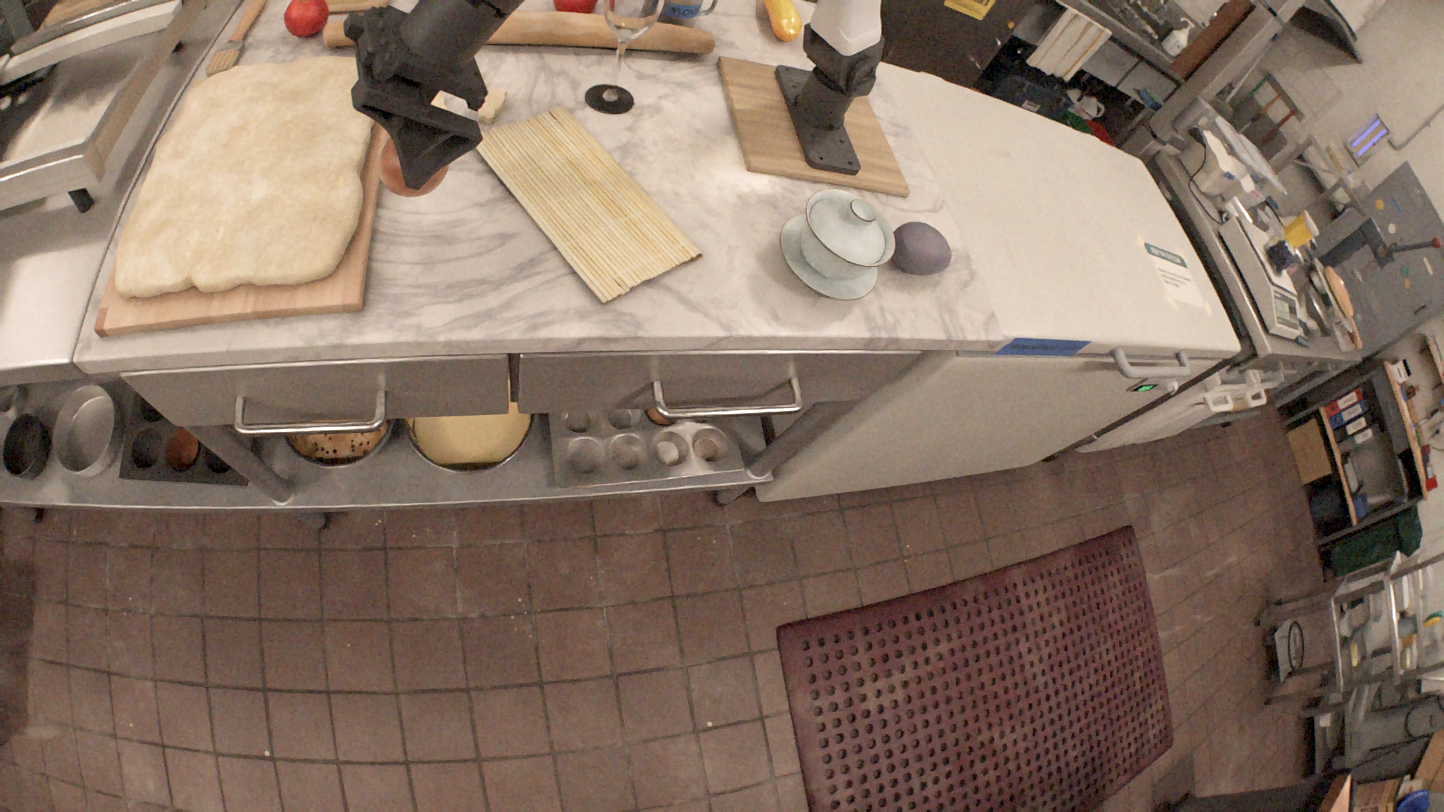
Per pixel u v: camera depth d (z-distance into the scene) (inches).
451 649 43.97
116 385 33.36
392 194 19.63
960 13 79.73
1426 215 57.99
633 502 54.09
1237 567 78.56
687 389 25.87
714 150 25.18
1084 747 55.21
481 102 14.09
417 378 20.66
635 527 53.18
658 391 24.35
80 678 28.87
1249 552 81.64
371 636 42.17
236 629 38.01
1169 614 68.42
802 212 25.07
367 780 36.80
